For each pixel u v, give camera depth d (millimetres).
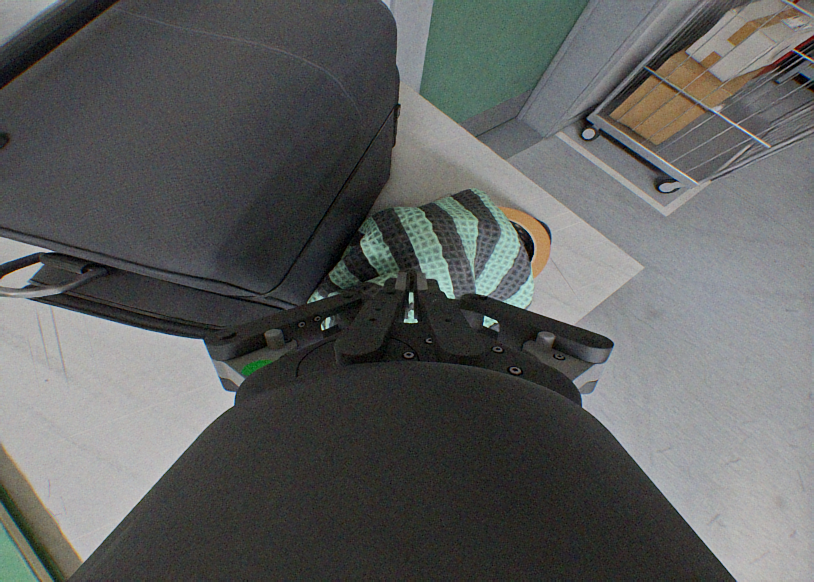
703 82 1064
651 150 1323
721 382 1194
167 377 246
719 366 1215
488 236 211
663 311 1264
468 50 844
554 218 340
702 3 898
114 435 230
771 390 1209
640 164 1509
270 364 73
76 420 230
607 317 1225
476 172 347
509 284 231
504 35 877
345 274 219
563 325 96
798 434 1165
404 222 203
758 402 1186
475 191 238
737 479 1085
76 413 231
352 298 119
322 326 269
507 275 227
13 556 191
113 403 236
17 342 241
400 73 519
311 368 71
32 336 244
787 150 1672
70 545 208
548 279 315
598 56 1073
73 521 212
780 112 1769
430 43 739
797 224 1507
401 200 324
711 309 1294
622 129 1342
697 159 1339
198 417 240
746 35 952
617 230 1366
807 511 1078
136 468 225
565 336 88
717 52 1026
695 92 1101
